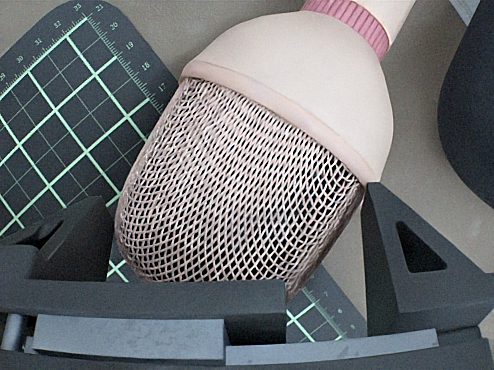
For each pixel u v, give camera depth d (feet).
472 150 0.513
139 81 0.611
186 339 0.246
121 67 0.606
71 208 0.404
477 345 0.218
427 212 0.688
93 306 0.253
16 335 0.256
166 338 0.246
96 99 0.607
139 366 0.226
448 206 0.691
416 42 0.654
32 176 0.609
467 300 0.322
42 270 0.294
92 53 0.598
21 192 0.609
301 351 0.254
